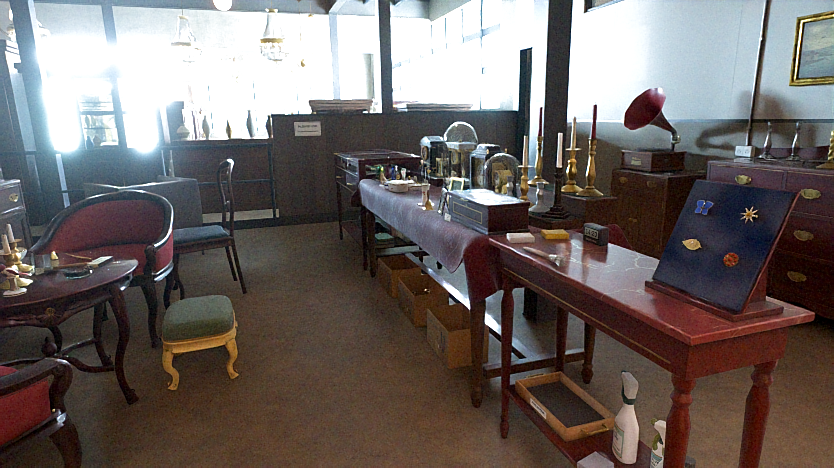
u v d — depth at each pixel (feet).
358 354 8.602
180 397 7.367
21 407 4.244
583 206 6.666
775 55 10.771
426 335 9.299
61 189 16.649
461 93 27.855
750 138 11.471
